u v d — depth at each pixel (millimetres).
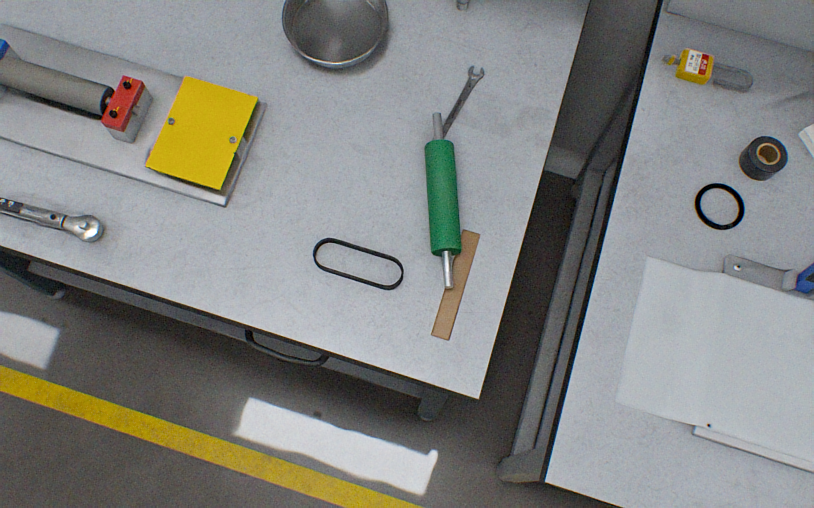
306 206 1023
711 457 934
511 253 1007
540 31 1107
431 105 1070
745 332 968
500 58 1093
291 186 1031
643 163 1048
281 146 1048
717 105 1076
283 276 994
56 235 1006
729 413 938
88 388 1689
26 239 1004
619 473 927
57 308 1741
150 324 1733
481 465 1652
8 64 1005
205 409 1679
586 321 982
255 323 975
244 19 1106
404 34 1103
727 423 934
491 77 1084
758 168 1016
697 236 1018
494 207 1026
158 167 992
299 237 1010
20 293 1750
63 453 1647
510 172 1041
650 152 1053
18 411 1672
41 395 1682
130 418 1670
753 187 1040
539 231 1811
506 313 1752
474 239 1012
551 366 1547
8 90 1054
